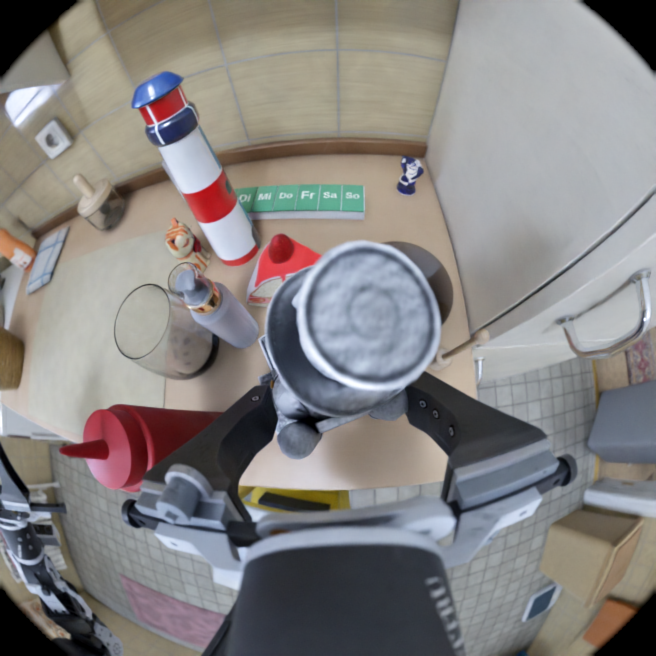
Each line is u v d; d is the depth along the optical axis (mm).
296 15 149
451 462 76
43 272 344
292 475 256
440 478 249
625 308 145
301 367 112
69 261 357
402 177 329
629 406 726
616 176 66
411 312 83
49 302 334
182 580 832
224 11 123
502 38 90
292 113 312
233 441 112
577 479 901
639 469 802
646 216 53
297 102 292
